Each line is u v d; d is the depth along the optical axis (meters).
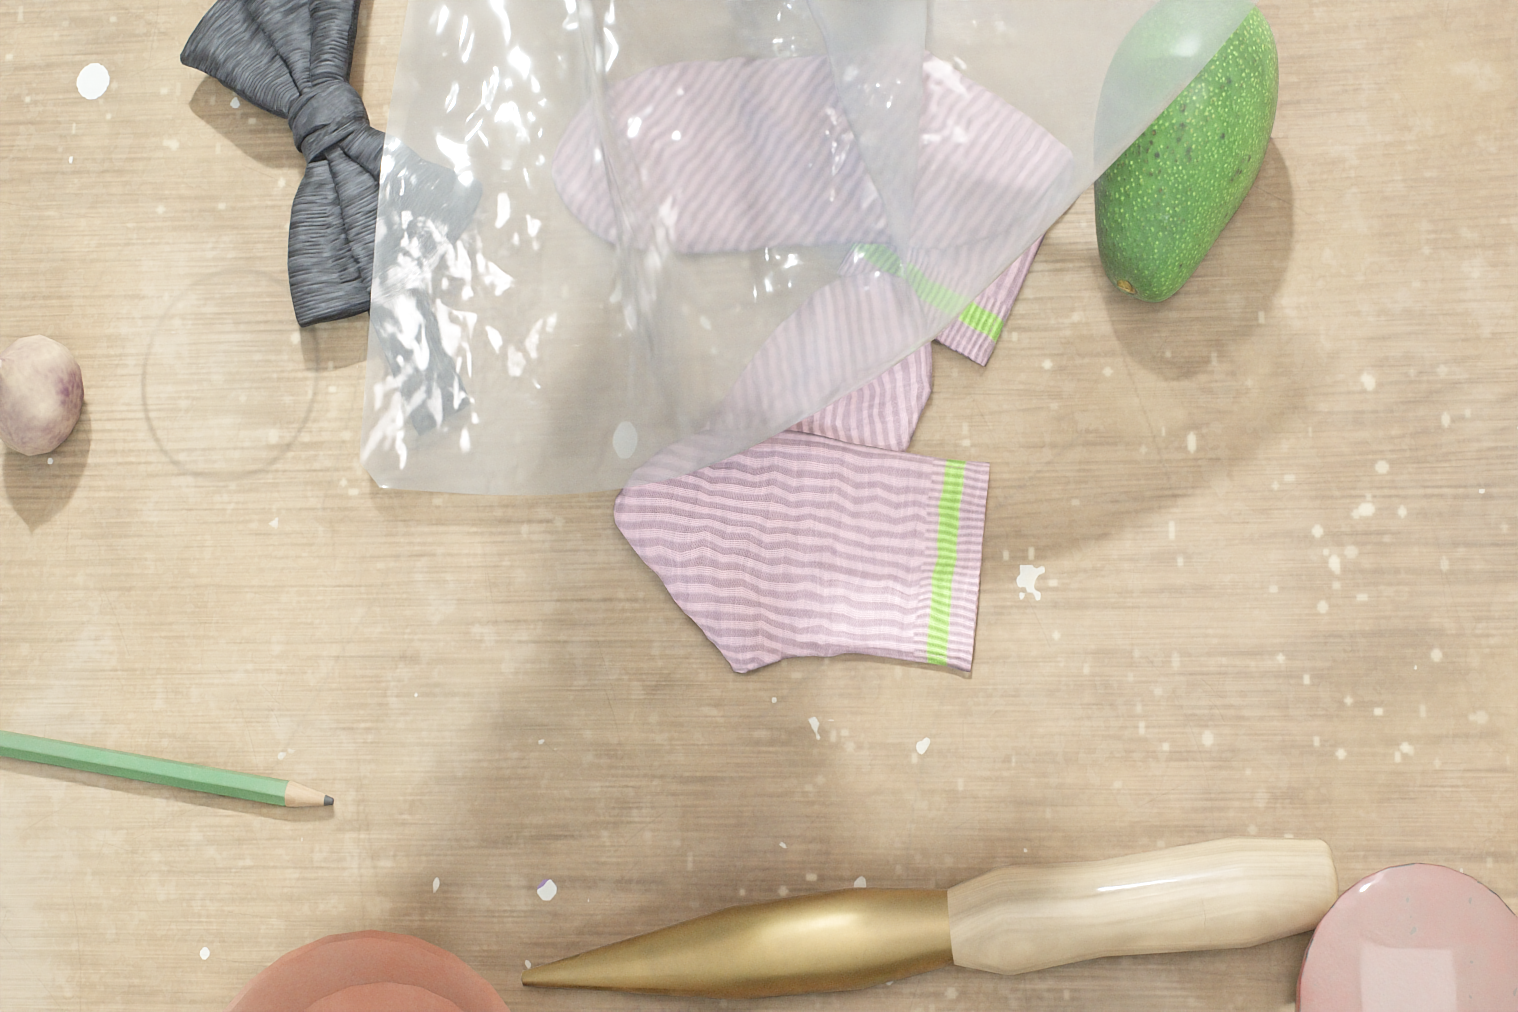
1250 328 0.780
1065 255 0.794
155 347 0.831
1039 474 0.779
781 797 0.767
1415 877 0.694
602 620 0.788
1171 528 0.769
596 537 0.795
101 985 0.785
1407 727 0.745
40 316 0.840
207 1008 0.778
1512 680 0.744
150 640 0.808
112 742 0.802
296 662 0.800
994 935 0.723
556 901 0.770
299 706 0.796
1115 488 0.774
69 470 0.826
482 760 0.784
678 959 0.737
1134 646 0.762
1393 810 0.740
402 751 0.788
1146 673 0.760
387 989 0.766
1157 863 0.724
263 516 0.812
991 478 0.781
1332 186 0.786
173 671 0.805
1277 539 0.763
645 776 0.775
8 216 0.850
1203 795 0.749
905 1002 0.748
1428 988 0.686
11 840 0.800
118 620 0.811
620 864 0.770
